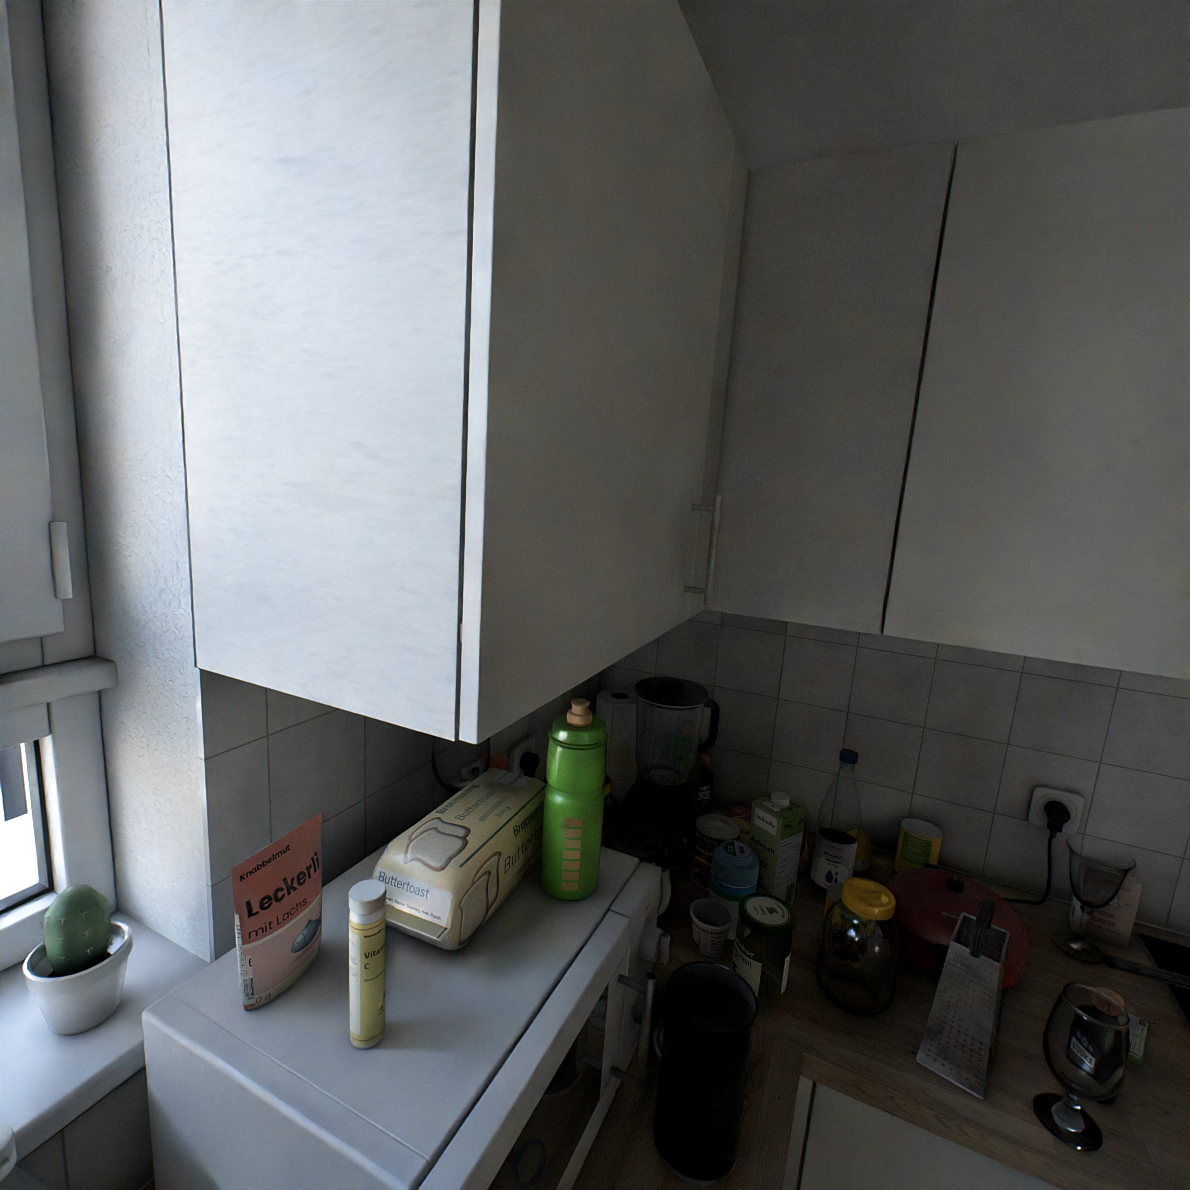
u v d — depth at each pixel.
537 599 0.556
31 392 0.612
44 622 0.648
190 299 0.569
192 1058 0.537
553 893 0.749
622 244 0.614
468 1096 0.508
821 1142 0.918
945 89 1.151
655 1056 0.847
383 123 0.455
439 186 0.442
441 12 0.423
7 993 0.650
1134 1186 0.723
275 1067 0.522
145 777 0.710
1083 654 0.890
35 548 0.632
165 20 0.535
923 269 0.911
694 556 1.004
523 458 0.504
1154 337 0.811
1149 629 0.854
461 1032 0.566
